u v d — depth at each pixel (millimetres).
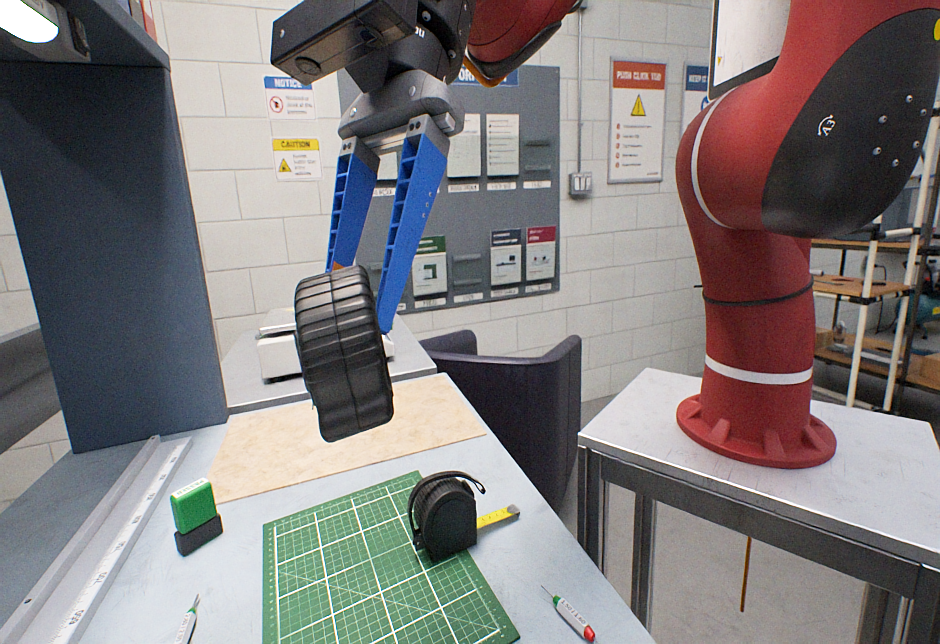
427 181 294
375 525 539
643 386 815
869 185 351
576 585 441
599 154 2908
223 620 427
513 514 547
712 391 627
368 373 253
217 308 2248
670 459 586
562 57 2689
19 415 970
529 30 444
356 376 251
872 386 3191
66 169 691
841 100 341
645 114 2977
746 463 567
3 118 655
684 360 3544
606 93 2845
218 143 2121
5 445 920
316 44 276
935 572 420
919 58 320
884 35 321
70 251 712
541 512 548
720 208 492
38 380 1063
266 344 1011
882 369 2781
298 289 258
